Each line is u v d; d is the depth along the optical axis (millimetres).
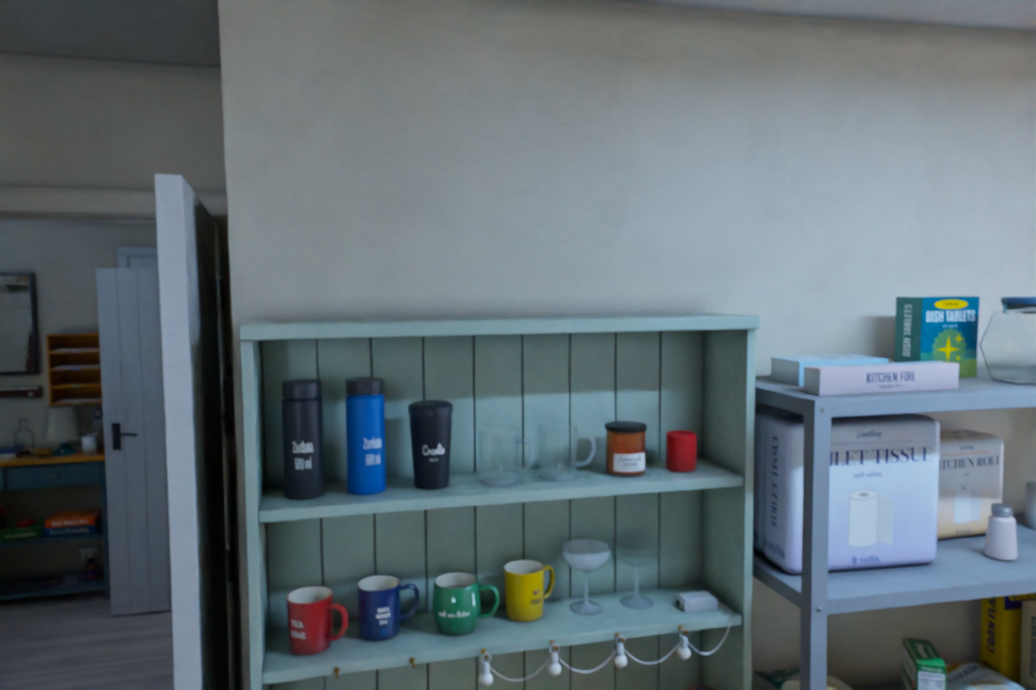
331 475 1524
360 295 1534
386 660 1402
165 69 2074
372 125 1515
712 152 1691
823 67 1739
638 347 1659
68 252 4744
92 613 4453
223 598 2007
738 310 1735
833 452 1523
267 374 1480
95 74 2036
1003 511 1619
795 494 1517
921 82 1801
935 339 1682
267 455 1492
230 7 1439
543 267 1619
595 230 1641
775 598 1814
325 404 1510
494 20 1556
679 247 1690
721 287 1721
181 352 1281
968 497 1748
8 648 4052
